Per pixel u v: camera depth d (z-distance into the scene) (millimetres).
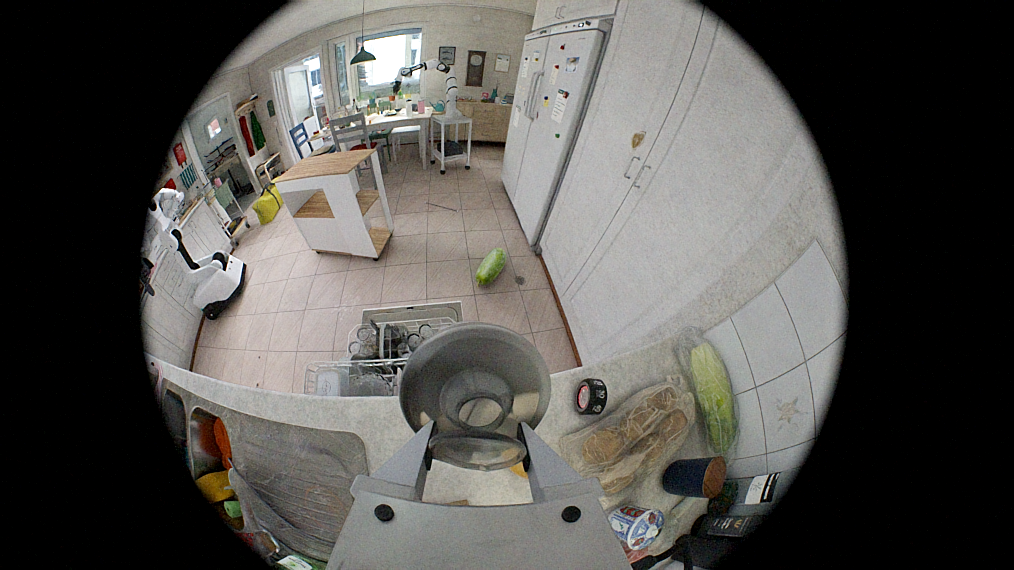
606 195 857
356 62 1128
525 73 1208
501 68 2180
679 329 512
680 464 232
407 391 120
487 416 176
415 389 122
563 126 968
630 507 202
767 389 188
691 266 499
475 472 268
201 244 790
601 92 664
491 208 2110
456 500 235
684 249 518
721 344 354
